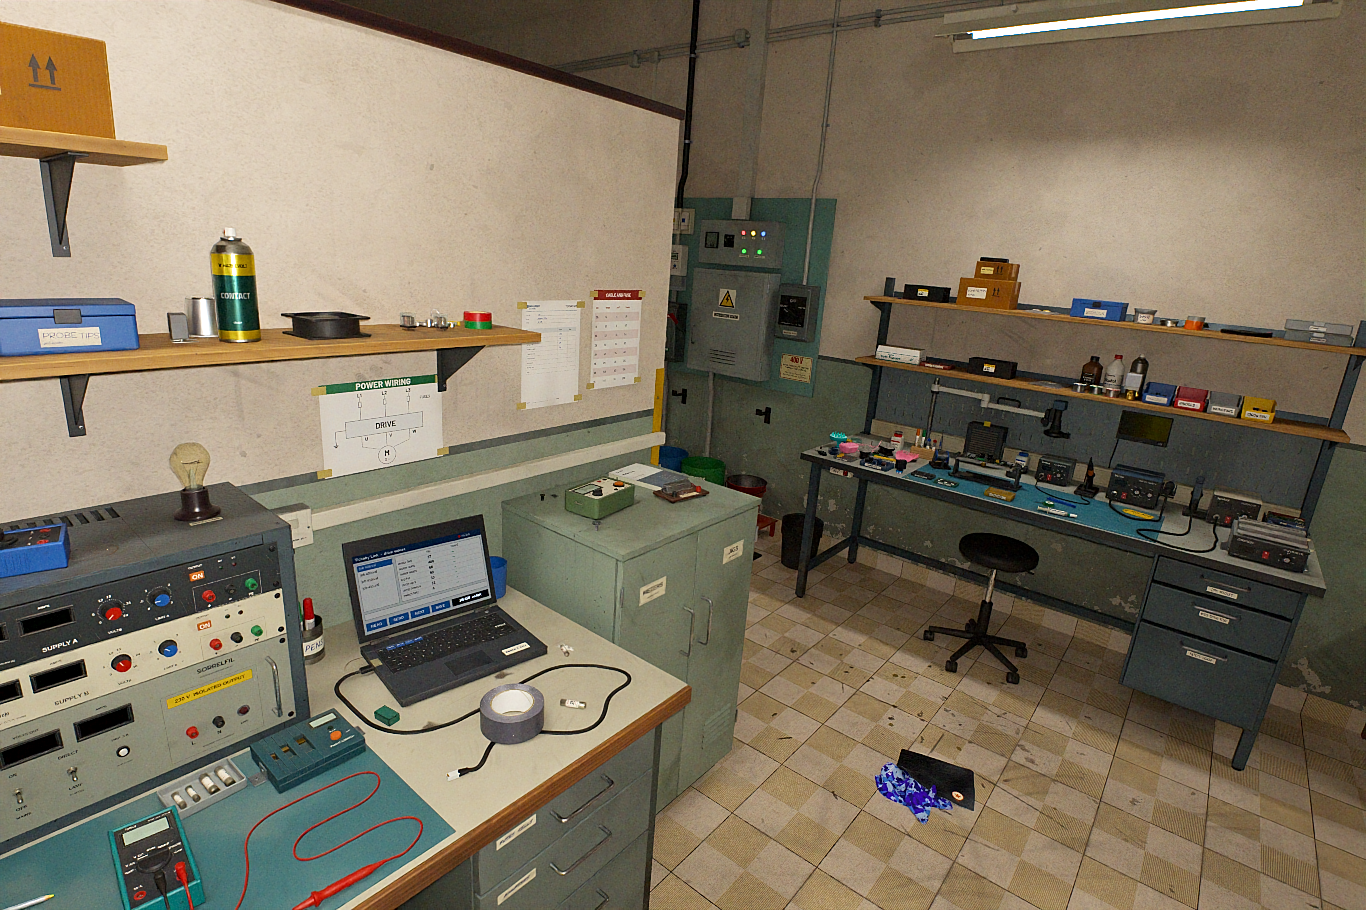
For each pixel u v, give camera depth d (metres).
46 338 0.956
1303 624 2.814
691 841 2.055
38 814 0.972
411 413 1.641
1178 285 2.904
